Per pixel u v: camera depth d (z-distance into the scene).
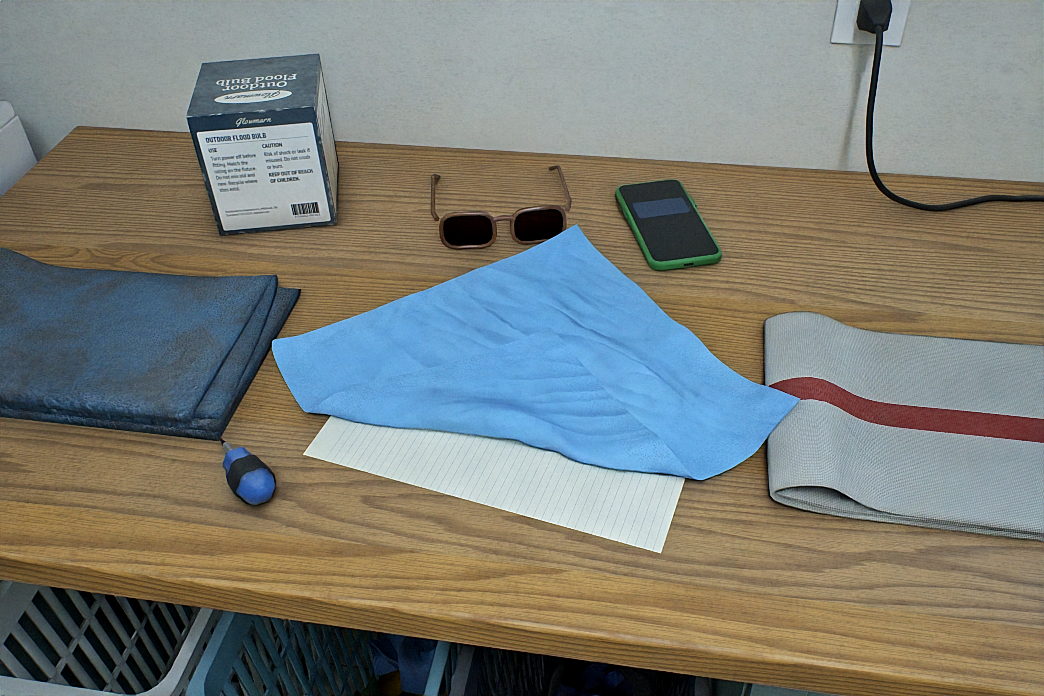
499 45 1.058
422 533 0.714
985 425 0.771
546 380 0.832
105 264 0.990
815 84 1.026
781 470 0.717
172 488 0.756
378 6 1.053
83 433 0.805
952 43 0.973
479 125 1.127
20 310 0.898
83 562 0.704
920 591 0.663
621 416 0.793
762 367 0.840
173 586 0.697
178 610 1.492
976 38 0.966
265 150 0.964
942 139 1.041
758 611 0.655
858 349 0.836
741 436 0.773
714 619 0.651
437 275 0.957
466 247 0.986
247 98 0.956
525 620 0.655
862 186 1.056
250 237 1.019
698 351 0.854
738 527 0.709
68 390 0.810
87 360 0.838
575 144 1.122
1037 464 0.738
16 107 1.225
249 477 0.714
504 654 1.209
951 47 0.976
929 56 0.986
